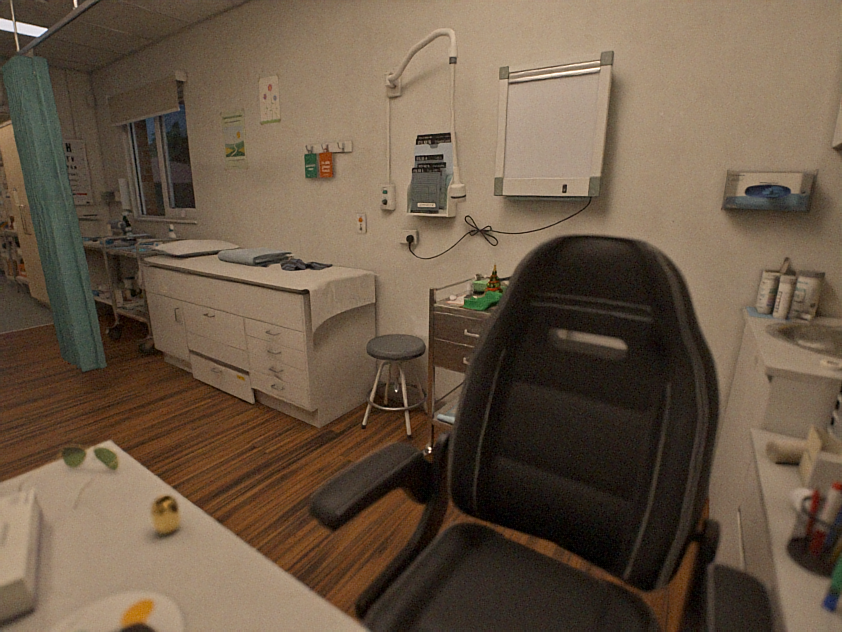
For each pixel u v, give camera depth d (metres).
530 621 0.752
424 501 0.995
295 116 2.743
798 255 1.509
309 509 0.722
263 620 0.564
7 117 6.033
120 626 0.541
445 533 0.943
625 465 0.791
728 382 1.726
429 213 2.246
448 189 2.147
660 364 0.772
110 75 3.994
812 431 0.847
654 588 0.710
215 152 3.302
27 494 0.696
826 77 1.356
